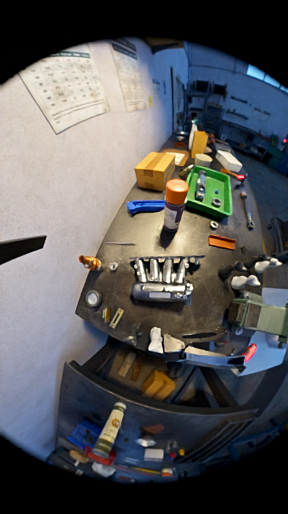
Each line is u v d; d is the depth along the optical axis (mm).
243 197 379
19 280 182
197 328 298
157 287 294
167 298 284
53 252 280
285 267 901
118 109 197
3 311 133
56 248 288
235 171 469
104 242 444
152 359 978
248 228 356
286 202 1150
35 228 201
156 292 285
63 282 349
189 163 535
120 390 286
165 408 213
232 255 342
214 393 333
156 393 661
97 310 368
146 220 441
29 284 214
